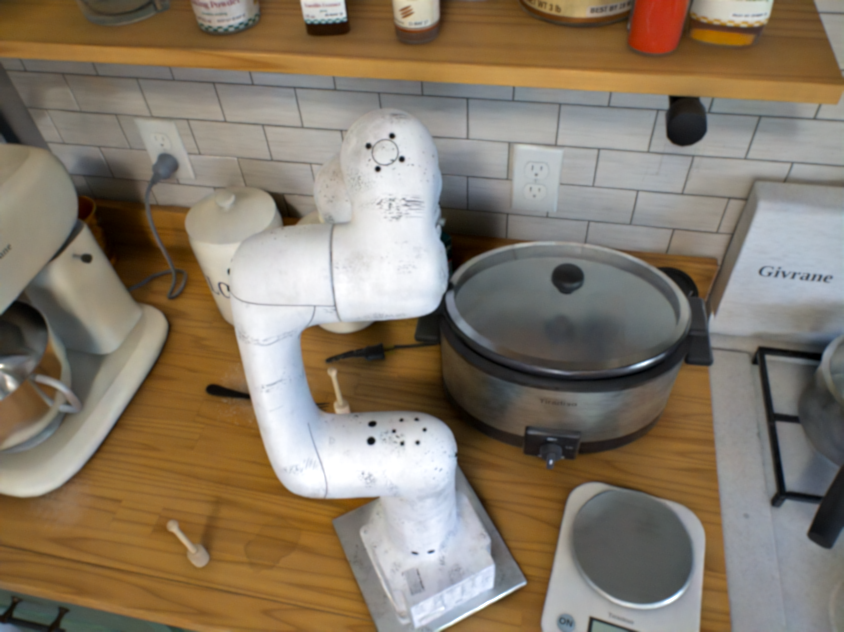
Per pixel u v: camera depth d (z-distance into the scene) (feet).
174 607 2.645
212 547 2.798
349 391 3.282
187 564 2.756
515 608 2.570
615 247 3.442
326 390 3.294
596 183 3.170
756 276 3.086
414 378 3.312
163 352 3.514
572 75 1.924
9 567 2.791
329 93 3.097
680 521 2.675
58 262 2.963
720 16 1.878
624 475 2.908
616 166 3.077
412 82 2.964
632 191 3.164
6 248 2.637
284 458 1.938
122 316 3.411
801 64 1.866
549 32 2.069
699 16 1.909
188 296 3.775
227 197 3.137
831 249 2.903
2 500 2.997
